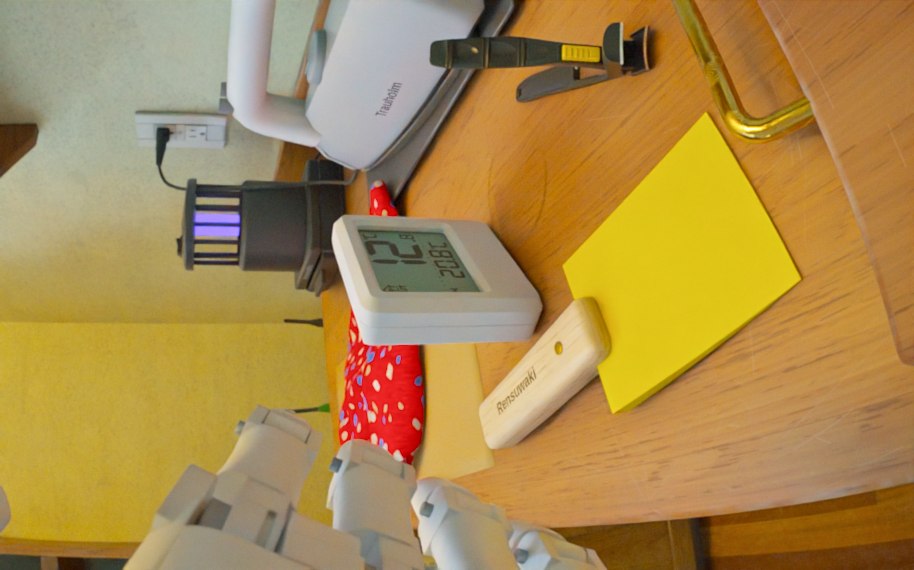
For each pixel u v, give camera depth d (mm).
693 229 202
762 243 176
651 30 224
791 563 1064
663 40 218
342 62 382
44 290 1075
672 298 209
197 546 54
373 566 75
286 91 673
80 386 1229
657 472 221
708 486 196
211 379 1358
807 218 161
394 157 506
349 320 688
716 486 192
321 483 1365
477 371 373
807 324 161
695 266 201
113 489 1178
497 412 307
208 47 578
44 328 1238
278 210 687
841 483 145
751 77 178
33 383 1184
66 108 609
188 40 562
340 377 732
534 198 312
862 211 130
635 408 236
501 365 344
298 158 782
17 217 803
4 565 994
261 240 682
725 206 190
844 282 149
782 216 170
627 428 240
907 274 118
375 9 329
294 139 484
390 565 73
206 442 1301
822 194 156
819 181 156
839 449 147
